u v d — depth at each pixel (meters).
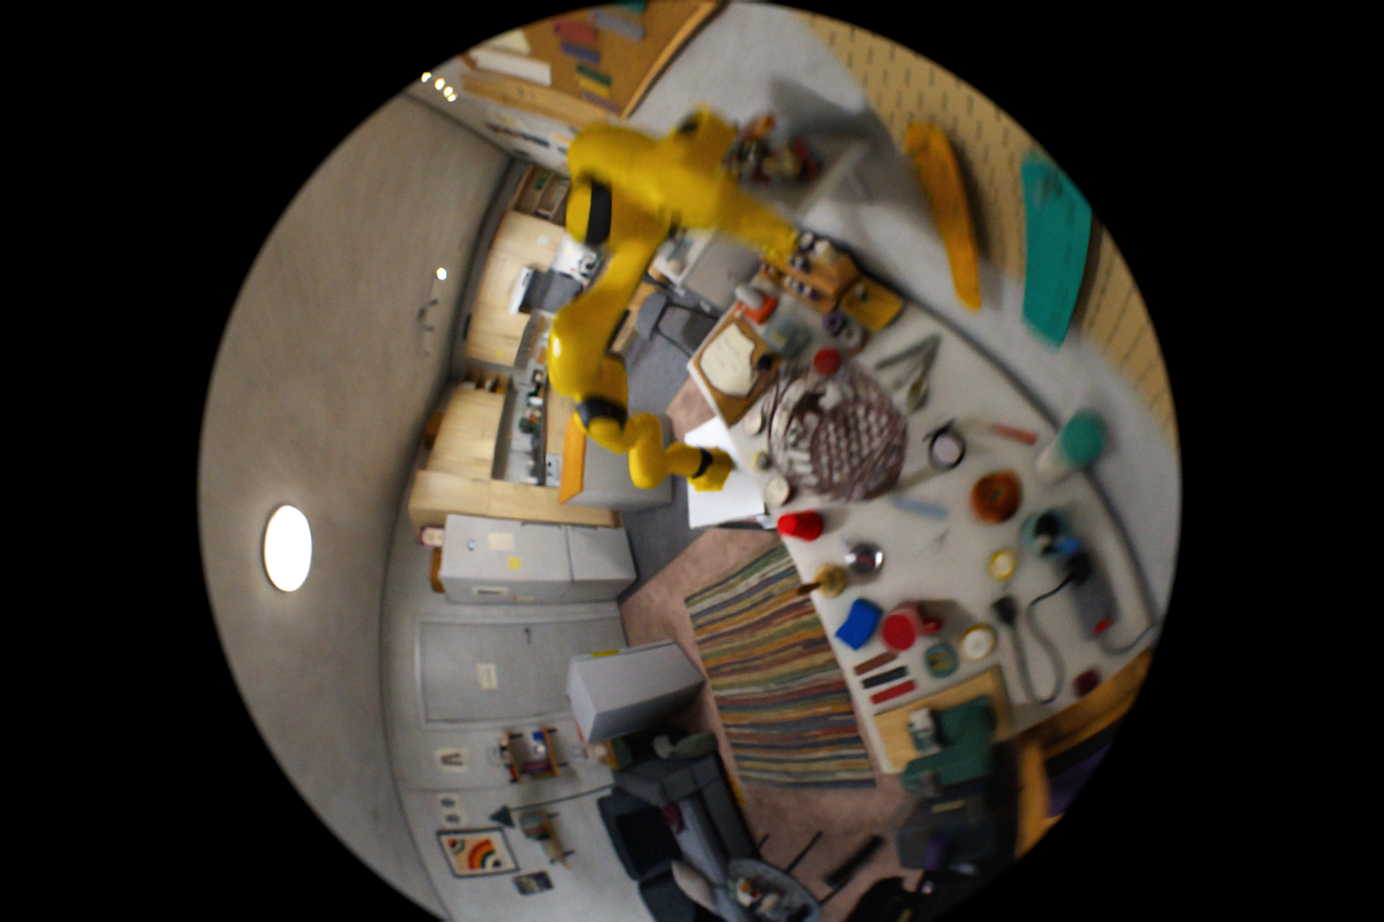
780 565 1.535
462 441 2.580
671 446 0.996
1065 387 0.175
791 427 0.706
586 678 1.512
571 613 2.604
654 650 1.967
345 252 0.355
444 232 1.159
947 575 0.402
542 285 2.870
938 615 0.400
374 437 1.278
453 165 0.667
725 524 1.331
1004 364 0.317
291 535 0.407
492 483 2.313
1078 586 0.164
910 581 0.460
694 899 0.743
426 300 1.480
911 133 0.076
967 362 0.384
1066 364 0.150
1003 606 0.287
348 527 0.994
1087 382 0.122
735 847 1.033
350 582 0.975
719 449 1.120
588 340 0.426
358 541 1.132
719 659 1.771
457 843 0.616
